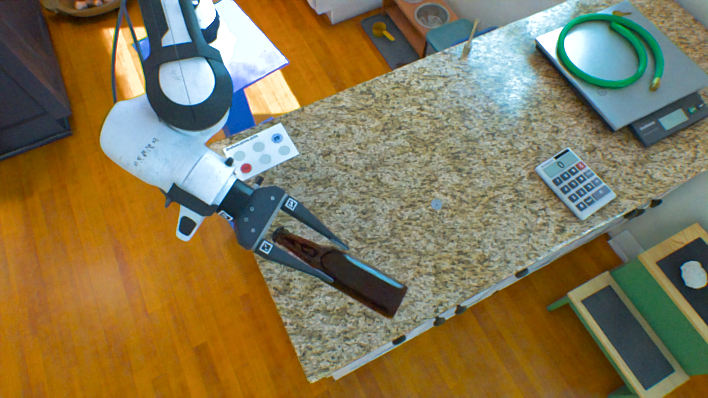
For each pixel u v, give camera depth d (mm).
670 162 1022
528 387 1640
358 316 866
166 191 615
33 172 2009
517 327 1733
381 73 2273
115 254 1846
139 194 1966
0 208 1931
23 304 1754
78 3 2314
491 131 1055
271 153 1022
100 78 2243
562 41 1106
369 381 1644
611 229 1876
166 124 610
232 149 1026
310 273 666
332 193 980
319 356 834
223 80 539
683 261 1372
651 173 1009
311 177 997
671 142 1046
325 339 847
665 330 1444
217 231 1894
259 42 1329
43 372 1648
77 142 2079
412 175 1002
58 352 1678
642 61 1082
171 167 592
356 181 994
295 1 2490
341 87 2232
